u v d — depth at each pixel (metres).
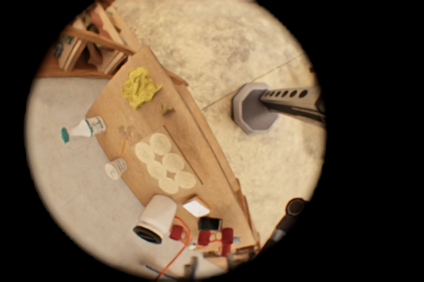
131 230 0.542
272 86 0.949
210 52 1.060
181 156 0.472
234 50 0.976
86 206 0.424
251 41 0.880
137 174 0.611
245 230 0.511
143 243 0.537
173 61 1.205
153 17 1.087
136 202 0.698
